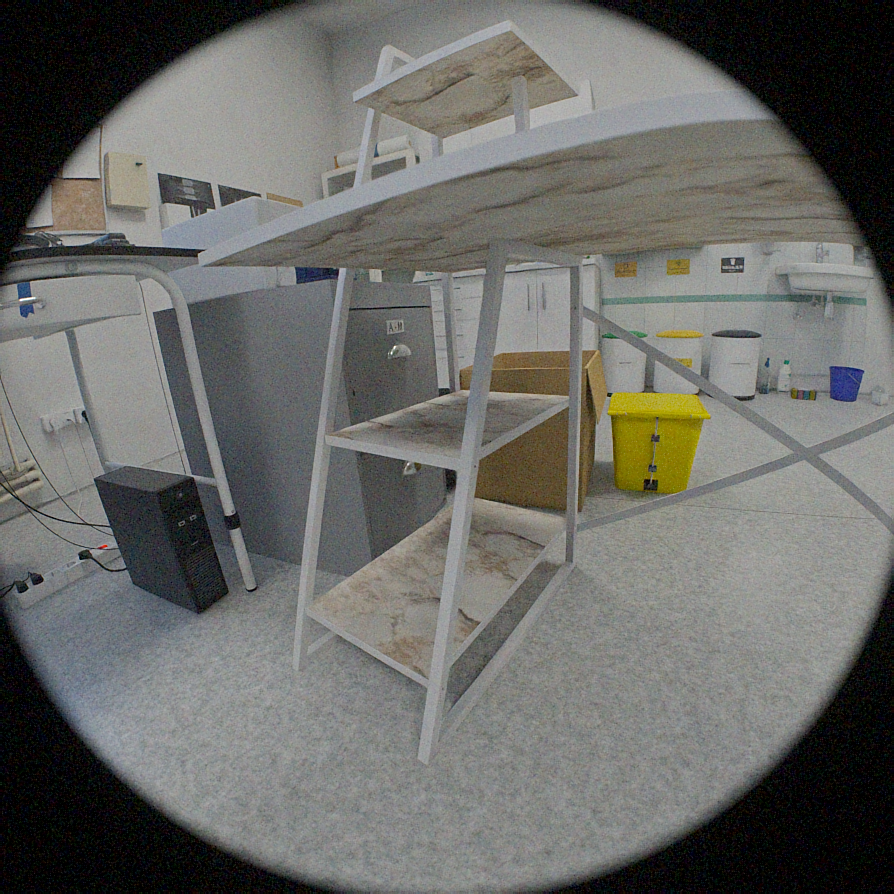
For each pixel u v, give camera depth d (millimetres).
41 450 1583
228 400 1008
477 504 1096
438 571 823
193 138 2091
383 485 1011
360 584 800
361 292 881
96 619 891
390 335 1002
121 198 1740
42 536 1320
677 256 2617
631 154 237
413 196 315
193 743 592
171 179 2016
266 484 1048
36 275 533
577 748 563
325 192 3033
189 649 805
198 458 1137
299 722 639
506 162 251
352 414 877
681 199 349
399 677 725
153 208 1955
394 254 613
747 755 494
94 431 1096
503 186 304
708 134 197
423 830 467
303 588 744
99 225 1703
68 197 1528
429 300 1191
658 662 698
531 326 2613
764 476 1383
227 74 2191
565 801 489
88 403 1073
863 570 821
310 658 767
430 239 512
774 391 2612
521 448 1281
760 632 723
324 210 357
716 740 534
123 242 709
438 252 629
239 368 957
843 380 2212
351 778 543
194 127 2081
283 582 1029
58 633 830
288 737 611
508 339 2698
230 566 1111
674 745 542
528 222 445
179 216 2031
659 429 1267
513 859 420
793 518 1096
